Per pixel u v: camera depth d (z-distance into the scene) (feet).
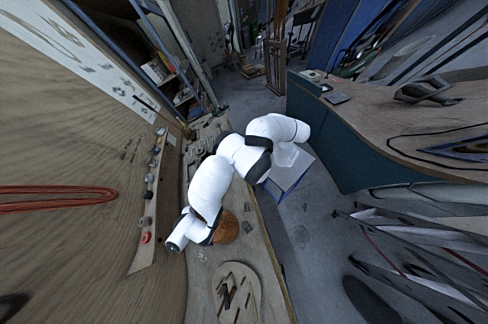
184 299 1.797
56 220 1.144
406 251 2.013
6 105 1.295
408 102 2.503
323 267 3.371
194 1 14.111
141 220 1.520
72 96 1.605
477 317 1.873
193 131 4.060
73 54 1.912
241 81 11.988
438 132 2.066
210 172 0.790
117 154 1.664
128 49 3.065
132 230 1.488
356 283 2.895
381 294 2.957
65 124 1.425
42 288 1.070
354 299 2.801
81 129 1.485
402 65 6.744
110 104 1.894
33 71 1.527
